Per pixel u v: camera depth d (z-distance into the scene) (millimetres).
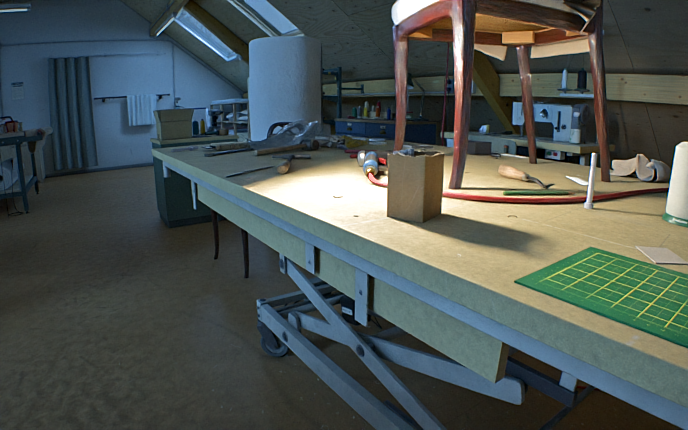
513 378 718
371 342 1084
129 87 7133
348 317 1661
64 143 6585
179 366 1585
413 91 4383
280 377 1545
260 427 1272
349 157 1401
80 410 1270
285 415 1334
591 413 1254
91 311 1995
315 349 1303
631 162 1084
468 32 782
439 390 1455
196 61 7710
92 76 6719
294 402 1402
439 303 502
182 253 2898
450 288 429
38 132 3862
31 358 1536
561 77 2976
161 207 3661
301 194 813
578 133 2366
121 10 6712
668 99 2328
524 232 562
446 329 524
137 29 6957
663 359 251
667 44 2135
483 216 648
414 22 985
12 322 1812
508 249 494
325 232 627
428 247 506
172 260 2758
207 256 2845
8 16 5662
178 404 1359
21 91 6084
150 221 3736
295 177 1009
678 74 2275
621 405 1270
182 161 1366
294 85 2998
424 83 4230
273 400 1410
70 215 3970
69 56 6413
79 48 6476
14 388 1330
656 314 310
